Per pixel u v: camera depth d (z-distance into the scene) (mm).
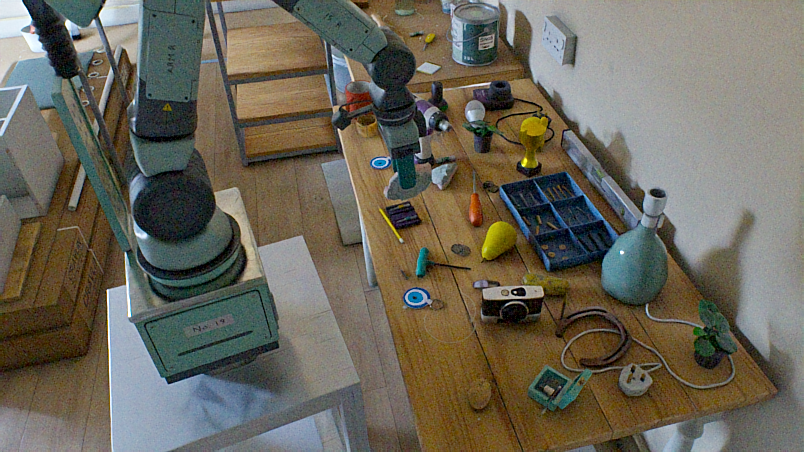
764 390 1100
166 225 884
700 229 1285
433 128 1501
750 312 1175
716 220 1229
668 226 1399
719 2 1117
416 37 2226
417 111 1001
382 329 2160
